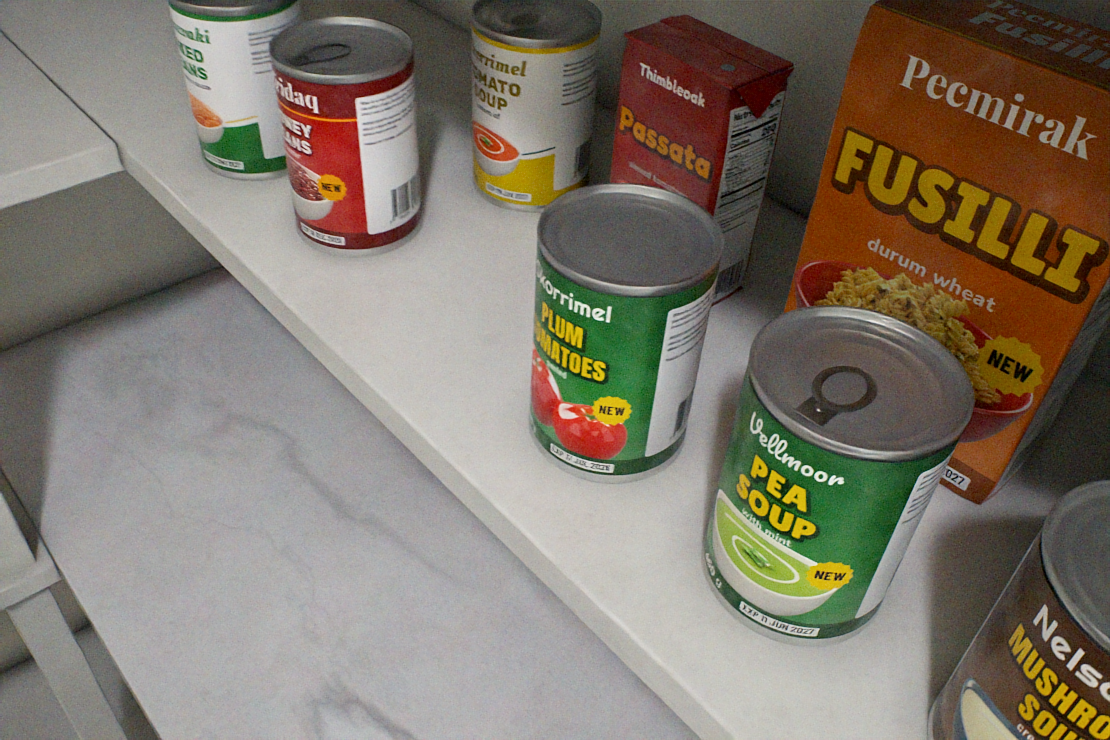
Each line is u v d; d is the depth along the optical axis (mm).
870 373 333
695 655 368
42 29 763
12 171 604
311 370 982
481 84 555
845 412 317
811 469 314
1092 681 261
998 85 340
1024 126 339
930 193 378
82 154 626
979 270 377
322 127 498
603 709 718
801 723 349
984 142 353
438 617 771
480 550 822
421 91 711
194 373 971
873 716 353
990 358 391
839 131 396
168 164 619
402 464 892
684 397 415
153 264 1052
